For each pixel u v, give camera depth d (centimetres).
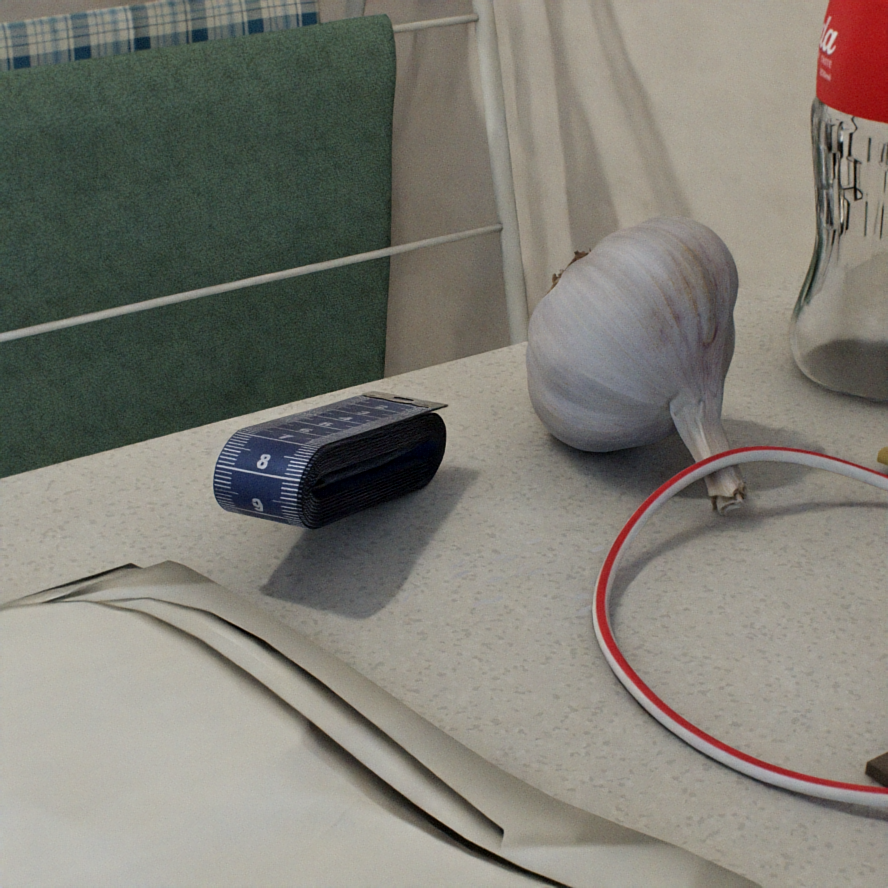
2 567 43.4
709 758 37.8
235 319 144.9
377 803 32.8
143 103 133.9
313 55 141.1
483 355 55.0
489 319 168.6
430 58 166.9
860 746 38.3
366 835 31.8
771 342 56.6
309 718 35.7
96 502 46.3
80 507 46.1
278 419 43.9
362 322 152.4
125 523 45.4
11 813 31.8
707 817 36.0
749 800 36.5
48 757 33.4
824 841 35.5
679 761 37.6
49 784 32.6
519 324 155.3
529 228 161.2
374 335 153.5
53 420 138.8
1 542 44.4
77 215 133.9
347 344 152.3
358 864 30.9
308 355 150.4
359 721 35.8
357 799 32.9
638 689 39.2
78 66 131.0
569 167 155.2
